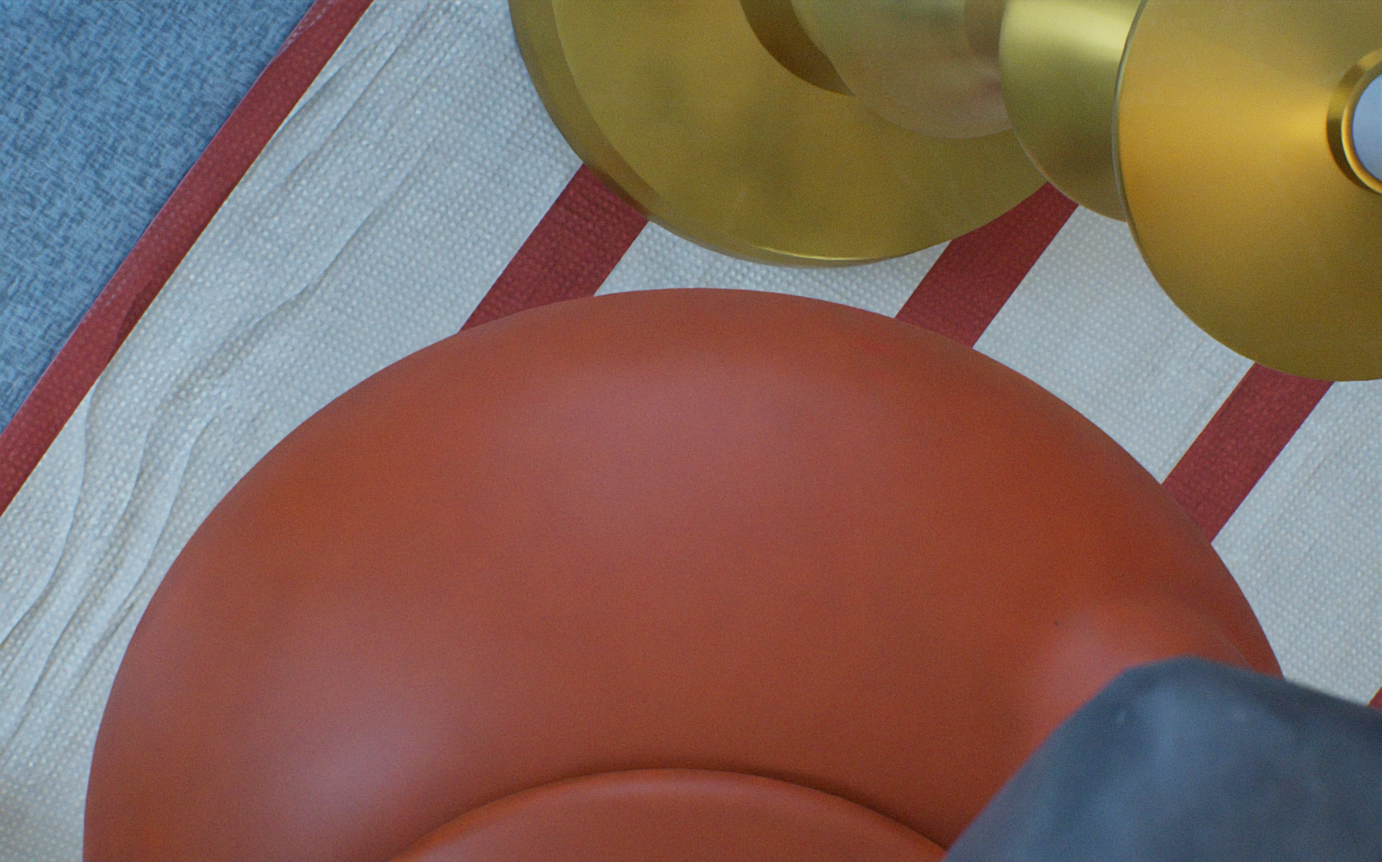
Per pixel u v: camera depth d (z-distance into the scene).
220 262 0.471
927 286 0.499
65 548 0.474
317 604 0.232
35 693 0.478
